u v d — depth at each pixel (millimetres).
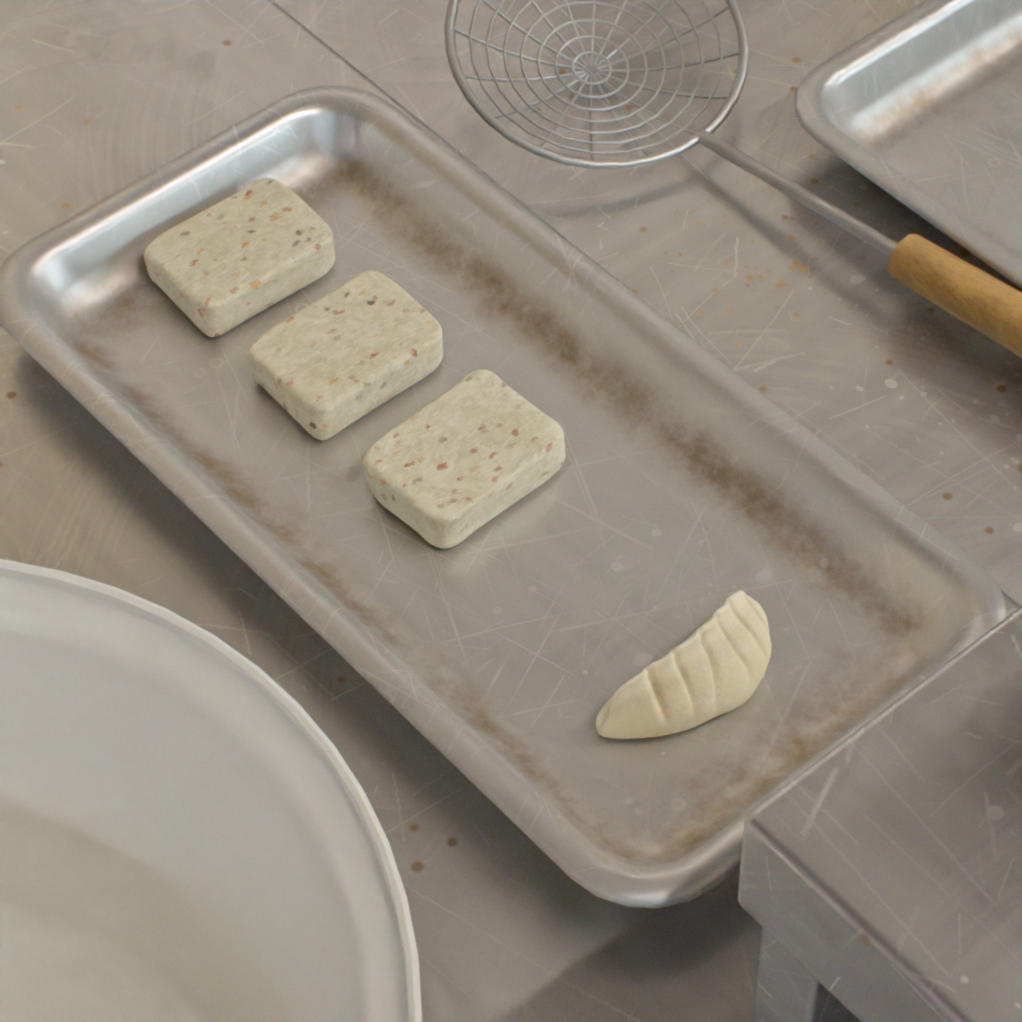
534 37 1061
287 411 878
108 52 1010
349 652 785
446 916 752
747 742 789
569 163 1014
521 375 891
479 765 757
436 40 1087
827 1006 628
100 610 695
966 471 924
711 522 846
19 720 714
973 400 946
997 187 1018
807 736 789
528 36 1060
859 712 791
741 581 830
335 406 861
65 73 1003
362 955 629
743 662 786
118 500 860
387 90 1067
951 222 965
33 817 730
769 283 988
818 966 589
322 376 868
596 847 756
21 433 880
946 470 924
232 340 906
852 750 589
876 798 581
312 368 870
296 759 663
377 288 894
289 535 845
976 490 918
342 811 652
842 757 588
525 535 844
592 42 1066
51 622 697
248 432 877
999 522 908
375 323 883
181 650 686
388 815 776
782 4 1097
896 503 818
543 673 808
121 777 710
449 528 829
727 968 739
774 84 1063
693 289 987
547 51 1080
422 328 881
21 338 876
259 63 1004
